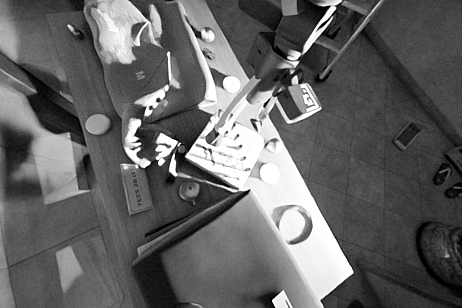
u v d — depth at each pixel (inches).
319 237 16.92
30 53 47.18
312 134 55.97
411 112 67.27
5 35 47.41
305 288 10.51
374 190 54.00
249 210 11.36
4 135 23.78
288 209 17.09
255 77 10.19
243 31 63.98
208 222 10.63
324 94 62.01
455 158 61.25
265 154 18.49
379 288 45.54
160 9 21.16
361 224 49.86
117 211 14.50
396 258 48.77
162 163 15.43
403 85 71.13
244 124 19.10
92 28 17.49
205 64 19.05
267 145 17.66
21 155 26.18
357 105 63.36
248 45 62.35
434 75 63.72
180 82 18.57
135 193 13.62
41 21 50.50
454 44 57.45
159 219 14.89
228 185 16.83
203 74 18.53
